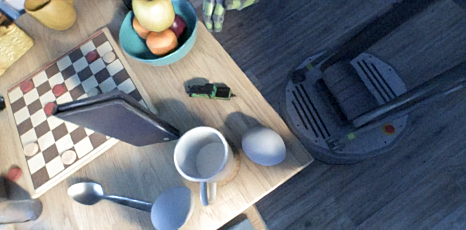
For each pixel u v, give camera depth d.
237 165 0.402
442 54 1.168
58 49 0.581
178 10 0.517
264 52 1.344
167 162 0.431
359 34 0.788
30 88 0.533
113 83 0.502
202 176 0.399
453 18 1.226
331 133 0.878
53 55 0.577
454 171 0.985
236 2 0.337
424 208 0.957
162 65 0.474
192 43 0.466
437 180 0.984
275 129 0.419
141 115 0.313
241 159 0.410
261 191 0.386
